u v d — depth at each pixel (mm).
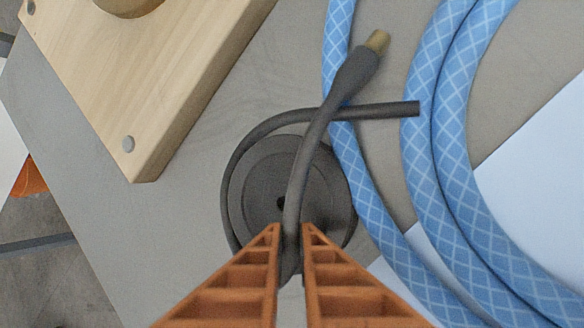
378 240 144
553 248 125
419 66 138
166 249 227
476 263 127
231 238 189
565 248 124
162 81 201
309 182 160
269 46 189
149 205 236
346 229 150
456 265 129
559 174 125
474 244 128
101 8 216
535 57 131
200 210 213
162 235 229
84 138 274
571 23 126
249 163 176
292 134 164
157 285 231
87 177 271
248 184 177
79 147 277
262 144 172
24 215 2090
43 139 304
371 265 158
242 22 179
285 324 183
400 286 152
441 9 135
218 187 206
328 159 154
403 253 139
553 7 128
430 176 135
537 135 128
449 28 134
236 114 200
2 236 2226
